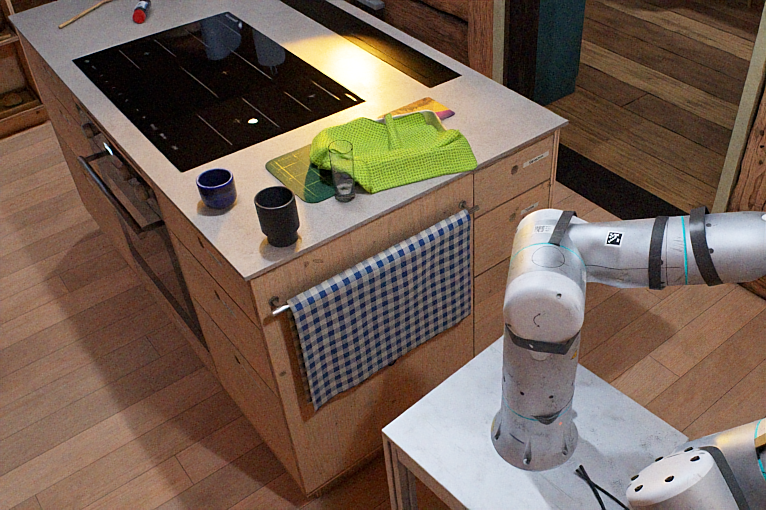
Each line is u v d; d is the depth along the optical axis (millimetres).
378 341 1779
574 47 3737
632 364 2484
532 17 3254
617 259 1093
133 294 2762
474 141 1831
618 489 1272
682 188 3251
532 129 1871
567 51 3717
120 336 2600
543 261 1074
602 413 1393
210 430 2295
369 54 2200
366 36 2294
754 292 2730
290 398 1748
